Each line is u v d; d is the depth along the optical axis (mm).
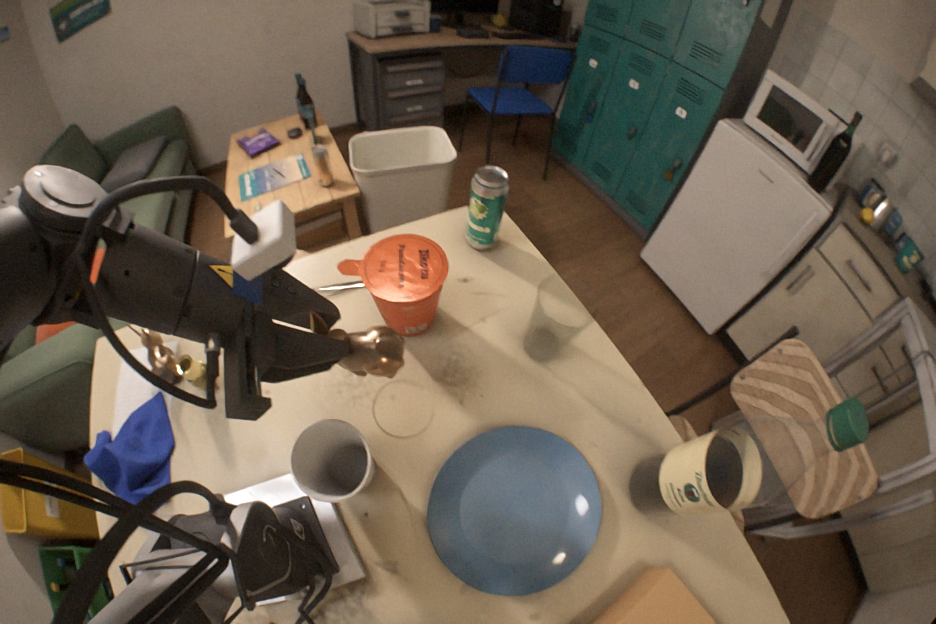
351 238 1255
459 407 364
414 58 1529
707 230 1134
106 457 216
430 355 404
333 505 273
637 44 1300
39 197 65
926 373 189
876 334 384
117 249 109
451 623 209
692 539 254
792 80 848
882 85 433
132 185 87
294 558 191
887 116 469
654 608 181
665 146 1321
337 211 1251
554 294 477
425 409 360
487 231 480
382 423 345
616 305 1384
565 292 481
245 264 150
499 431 334
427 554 258
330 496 236
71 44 662
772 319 966
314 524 252
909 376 374
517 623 210
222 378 350
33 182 64
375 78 1458
